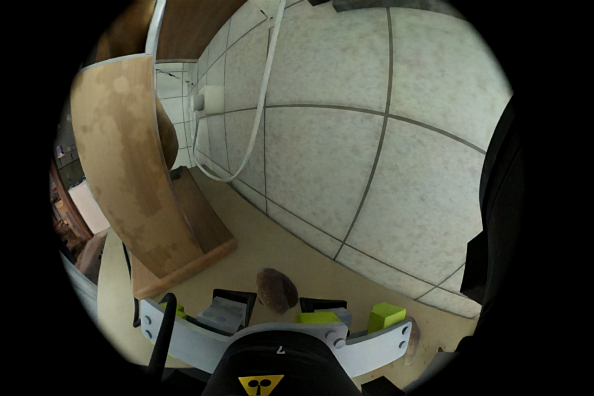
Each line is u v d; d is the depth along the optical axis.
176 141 0.226
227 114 0.236
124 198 0.051
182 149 0.594
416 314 0.066
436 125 0.054
